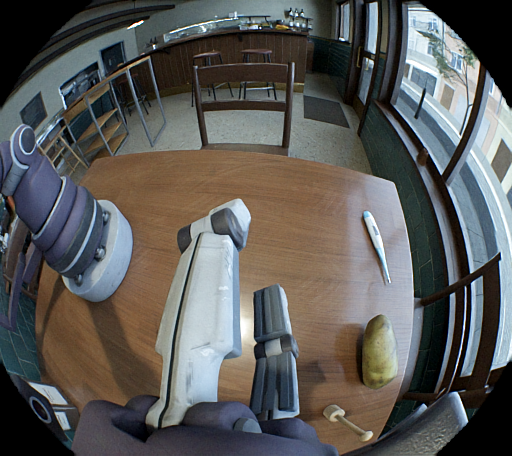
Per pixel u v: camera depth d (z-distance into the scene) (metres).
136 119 2.092
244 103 0.648
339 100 2.156
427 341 0.435
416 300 0.465
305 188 0.310
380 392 0.149
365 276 0.237
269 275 0.244
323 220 0.280
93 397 0.123
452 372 0.141
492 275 0.130
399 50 0.477
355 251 0.255
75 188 0.163
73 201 0.154
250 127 1.672
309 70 2.826
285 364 0.059
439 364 0.258
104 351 0.181
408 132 0.835
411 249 0.768
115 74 0.774
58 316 0.191
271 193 0.305
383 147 1.129
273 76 0.538
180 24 1.976
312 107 1.929
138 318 0.214
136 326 0.208
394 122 0.882
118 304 0.222
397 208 0.291
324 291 0.231
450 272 0.401
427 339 0.442
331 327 0.208
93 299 0.205
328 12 1.366
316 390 0.169
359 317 0.211
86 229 0.172
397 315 0.204
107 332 0.198
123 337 0.198
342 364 0.183
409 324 0.194
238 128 1.669
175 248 0.264
